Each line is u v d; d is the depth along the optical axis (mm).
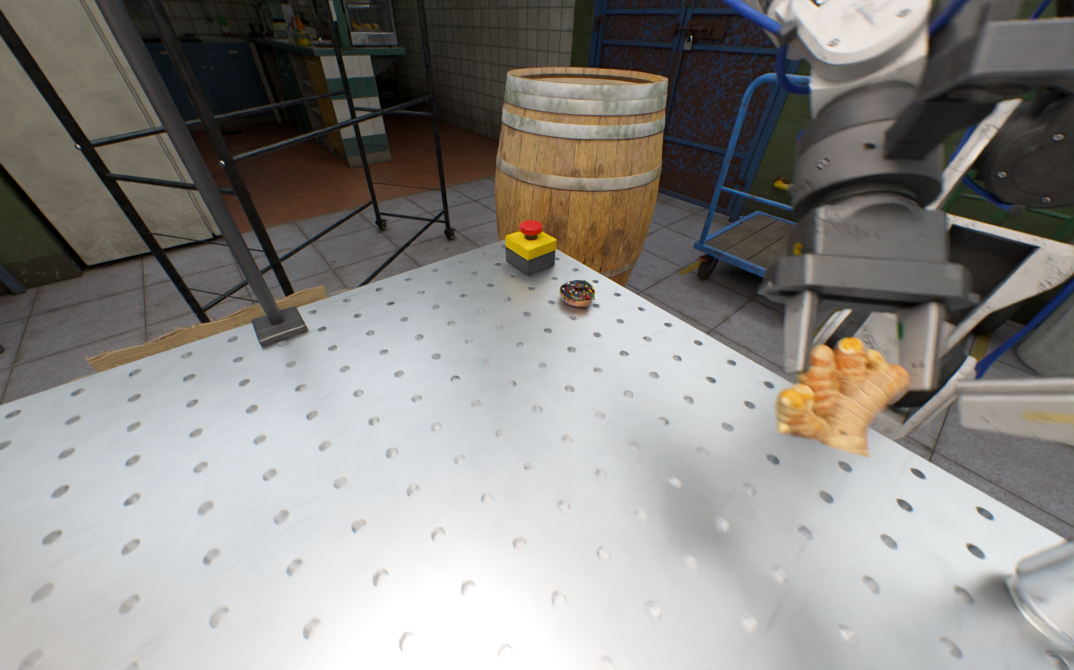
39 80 913
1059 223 1599
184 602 285
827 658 269
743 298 1911
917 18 250
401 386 459
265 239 1062
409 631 277
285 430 406
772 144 2285
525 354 509
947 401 590
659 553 320
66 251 1890
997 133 475
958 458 1214
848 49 270
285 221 2504
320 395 445
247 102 4505
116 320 1658
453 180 3234
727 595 297
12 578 295
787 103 2151
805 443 409
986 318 1648
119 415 416
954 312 567
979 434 1289
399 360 494
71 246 1869
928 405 598
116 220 1924
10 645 264
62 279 1886
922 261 252
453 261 702
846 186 272
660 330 556
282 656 263
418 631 275
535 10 3235
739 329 1712
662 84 1217
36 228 1748
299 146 3973
